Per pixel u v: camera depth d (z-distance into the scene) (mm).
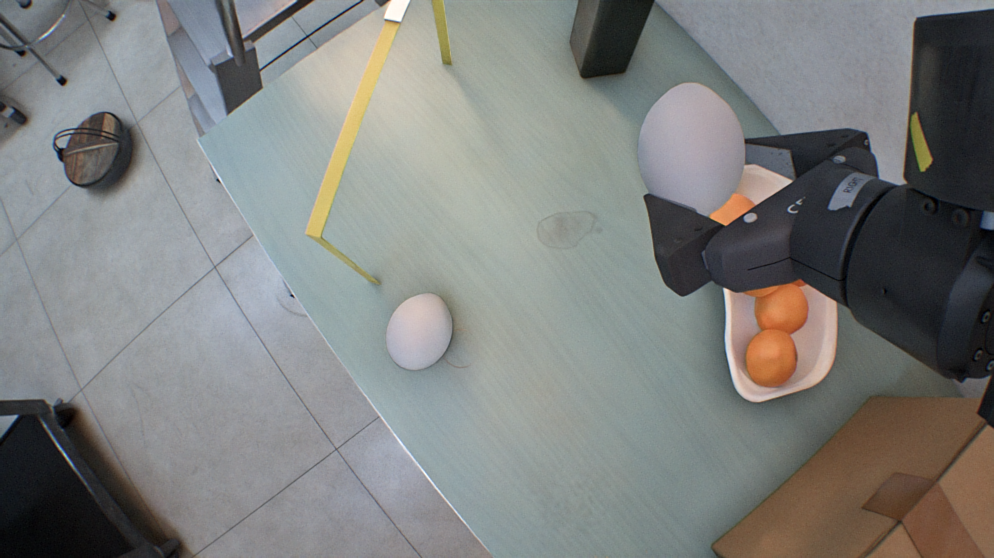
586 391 551
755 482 535
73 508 1057
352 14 1492
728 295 529
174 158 1414
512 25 622
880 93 432
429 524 1259
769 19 498
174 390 1305
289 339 1332
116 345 1322
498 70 611
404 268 571
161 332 1330
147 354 1319
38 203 1392
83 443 1271
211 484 1265
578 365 556
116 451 1271
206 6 630
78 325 1329
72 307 1338
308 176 588
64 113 1446
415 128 598
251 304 1346
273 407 1302
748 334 560
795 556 399
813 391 551
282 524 1252
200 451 1279
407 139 595
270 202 582
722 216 527
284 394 1308
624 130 599
